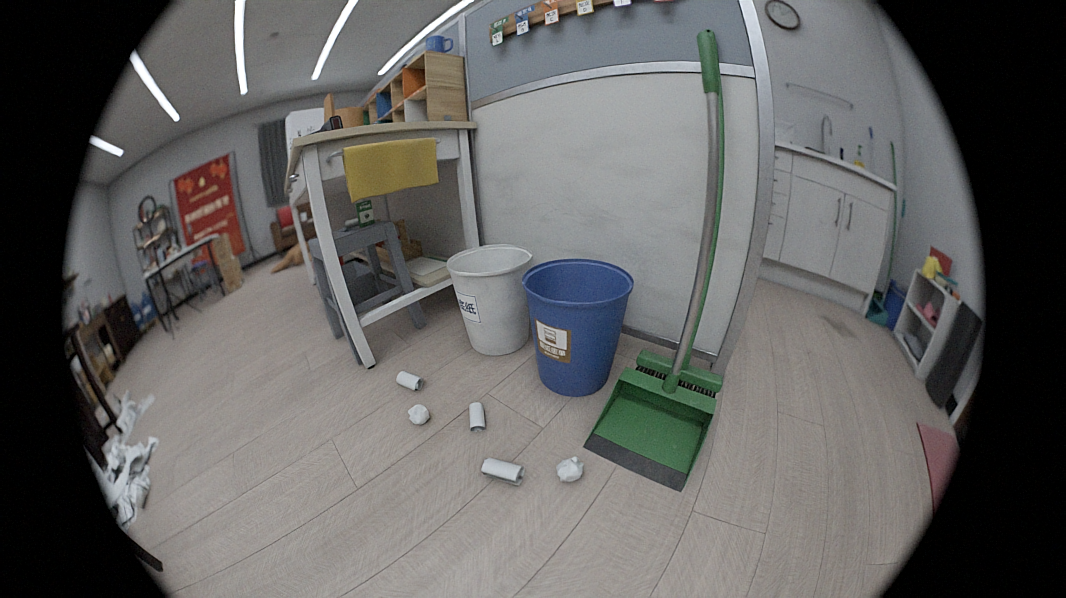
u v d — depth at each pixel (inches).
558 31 20.51
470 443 22.53
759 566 7.27
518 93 27.81
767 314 35.98
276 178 116.27
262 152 99.70
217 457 14.15
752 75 11.67
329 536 12.29
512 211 37.20
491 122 32.64
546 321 23.16
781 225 40.28
